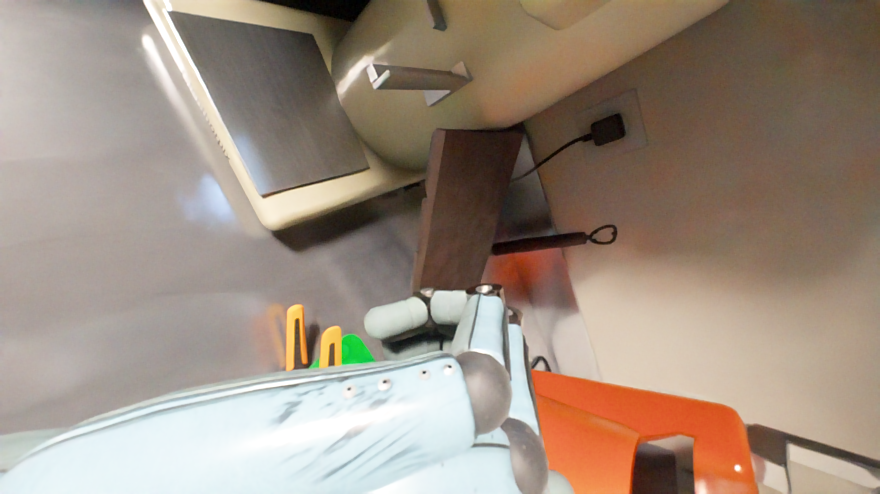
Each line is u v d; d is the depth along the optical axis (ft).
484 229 1.094
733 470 0.838
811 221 1.092
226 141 0.710
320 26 0.937
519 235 1.833
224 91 0.698
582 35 0.580
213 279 0.734
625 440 0.927
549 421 1.046
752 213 1.181
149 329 0.638
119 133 0.650
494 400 0.183
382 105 0.855
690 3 0.528
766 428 0.986
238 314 0.762
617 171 1.410
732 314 1.356
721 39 1.050
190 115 0.751
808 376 1.277
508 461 0.194
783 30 0.963
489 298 0.328
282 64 0.814
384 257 1.139
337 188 0.893
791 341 1.265
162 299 0.661
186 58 0.670
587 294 1.759
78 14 0.632
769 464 0.894
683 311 1.477
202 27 0.684
